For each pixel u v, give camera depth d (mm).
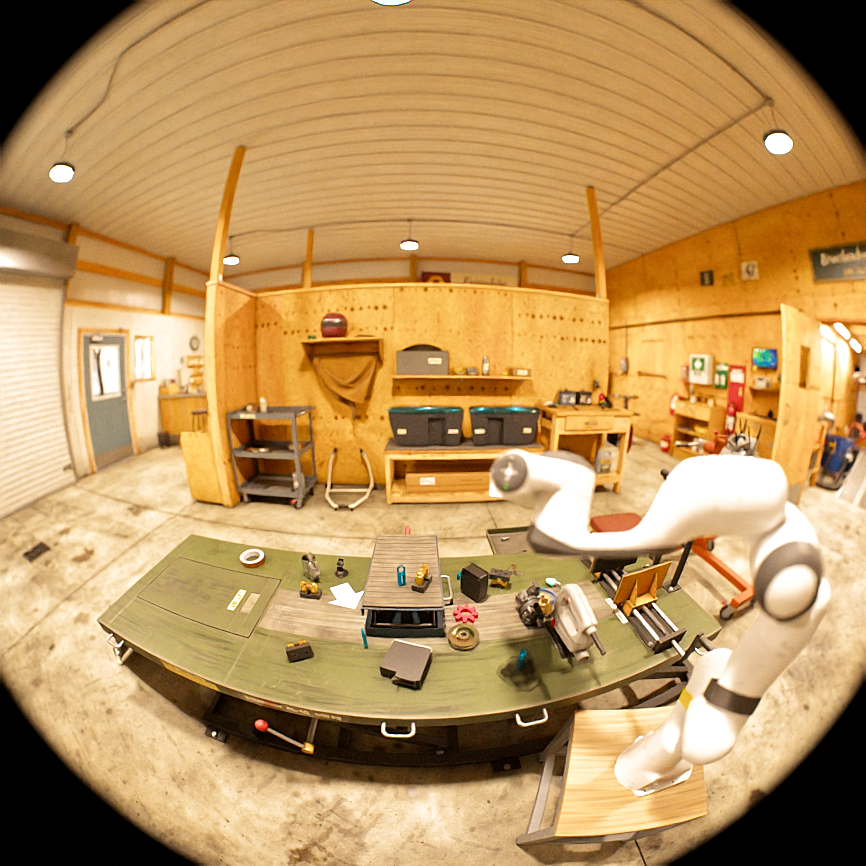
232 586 836
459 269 6213
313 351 2960
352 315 2938
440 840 254
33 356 1375
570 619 652
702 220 2626
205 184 2289
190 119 1199
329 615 794
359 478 3223
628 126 1537
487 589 948
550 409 2771
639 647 571
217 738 479
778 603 132
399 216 4131
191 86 838
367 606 711
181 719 487
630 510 2436
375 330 2975
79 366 2242
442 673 601
